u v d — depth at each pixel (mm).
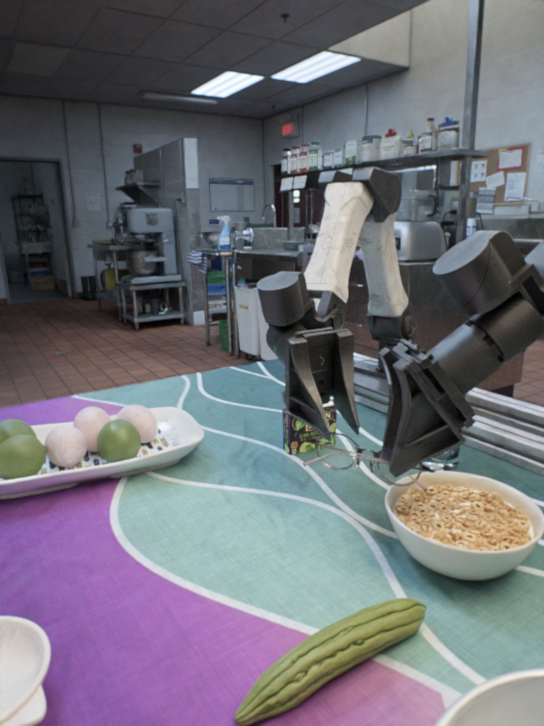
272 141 9165
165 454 726
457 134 2815
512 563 477
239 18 4762
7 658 413
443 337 2735
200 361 4284
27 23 4738
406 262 2602
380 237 872
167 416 894
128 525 622
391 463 517
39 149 7552
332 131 7753
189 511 652
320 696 390
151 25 4883
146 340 5117
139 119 8200
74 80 6631
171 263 5708
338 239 766
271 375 1238
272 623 464
